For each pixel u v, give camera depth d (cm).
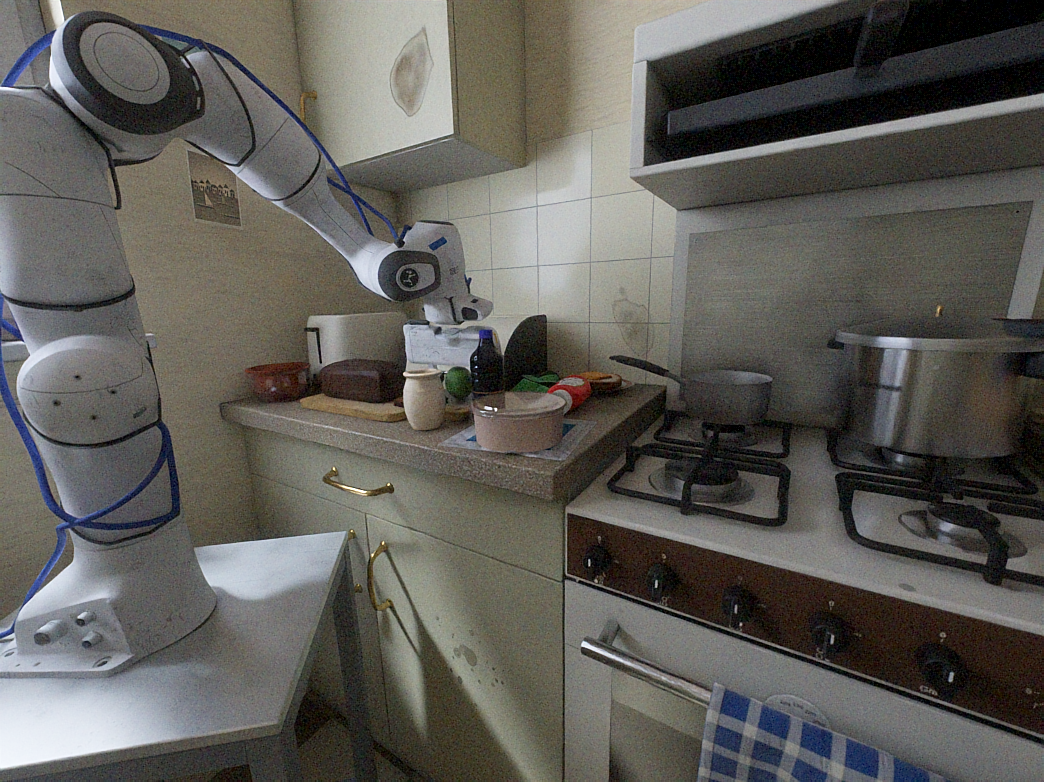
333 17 100.2
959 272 71.8
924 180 72.0
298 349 117.0
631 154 65.2
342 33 99.7
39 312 48.5
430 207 132.9
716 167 61.5
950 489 51.3
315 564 71.3
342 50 100.8
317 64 105.9
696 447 78.2
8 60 75.0
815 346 84.4
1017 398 56.2
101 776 42.8
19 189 42.5
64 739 43.4
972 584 40.5
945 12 51.4
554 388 84.1
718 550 48.1
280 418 88.0
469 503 70.0
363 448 75.4
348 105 103.2
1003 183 67.4
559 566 62.8
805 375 86.2
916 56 49.8
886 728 42.3
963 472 64.3
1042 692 36.0
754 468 58.6
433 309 81.9
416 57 90.5
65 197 44.7
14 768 41.0
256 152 56.5
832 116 59.1
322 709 124.5
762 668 47.6
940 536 47.7
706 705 45.4
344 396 91.9
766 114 58.3
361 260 78.9
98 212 47.4
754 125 61.5
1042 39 44.9
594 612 58.1
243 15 98.1
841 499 54.0
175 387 94.1
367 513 86.7
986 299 70.8
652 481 64.0
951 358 56.5
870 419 64.3
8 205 42.5
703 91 71.6
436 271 76.2
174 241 91.4
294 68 108.8
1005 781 38.2
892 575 42.1
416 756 94.1
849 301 80.2
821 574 43.2
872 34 42.3
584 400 85.0
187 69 48.5
